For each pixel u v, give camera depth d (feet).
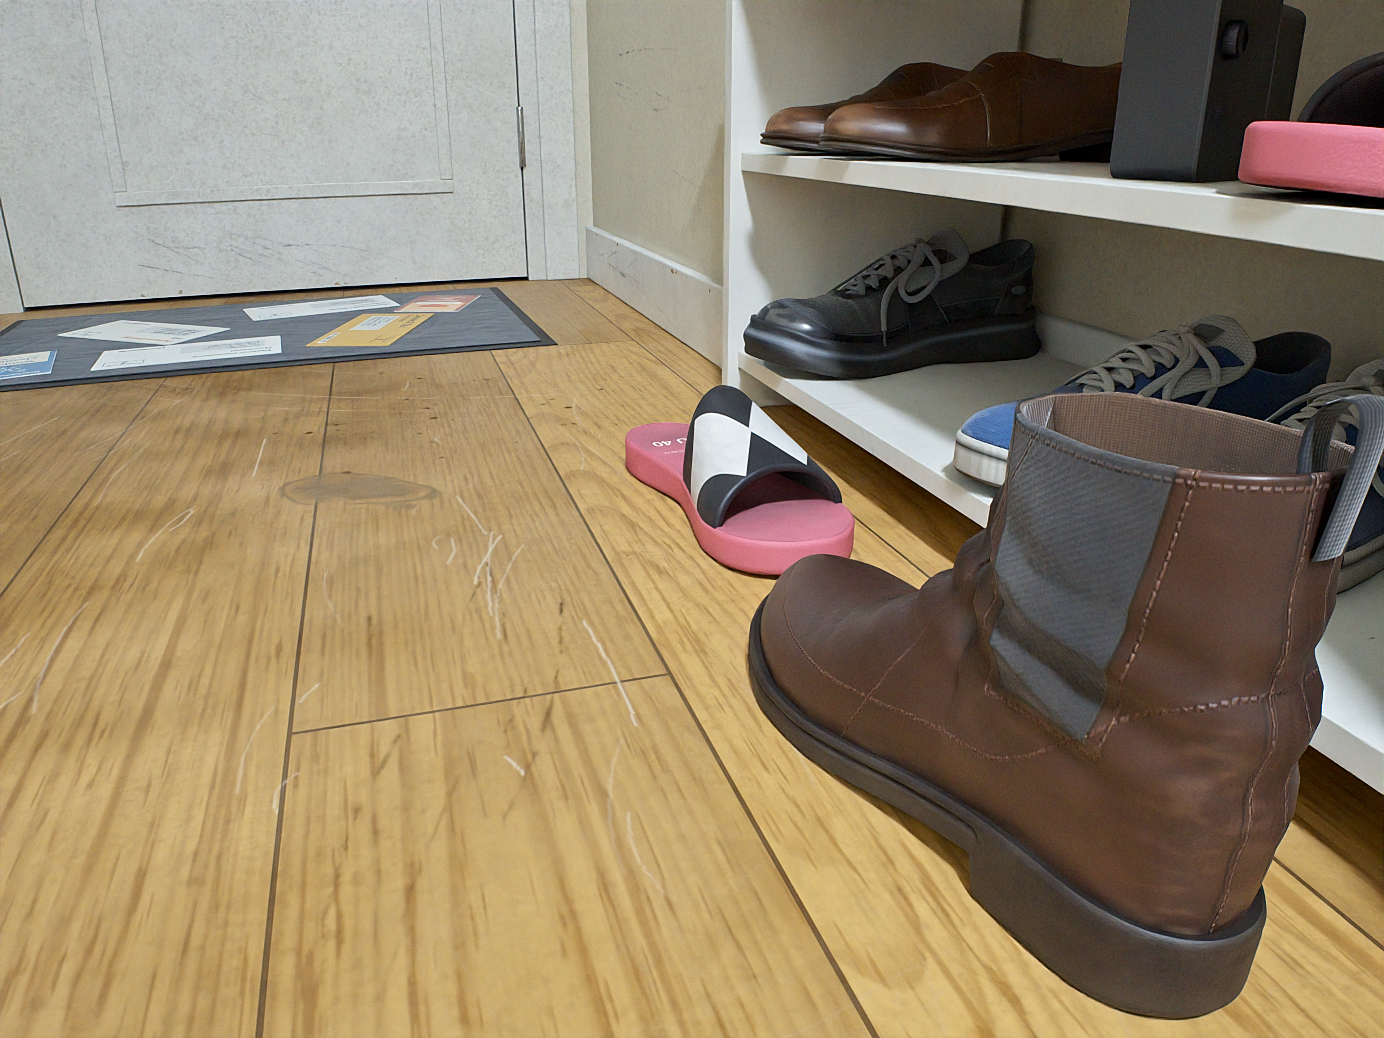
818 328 2.709
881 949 1.102
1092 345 2.890
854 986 1.054
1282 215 1.168
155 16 4.764
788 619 1.549
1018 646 1.039
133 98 4.866
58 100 4.765
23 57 4.651
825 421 2.540
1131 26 1.509
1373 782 1.130
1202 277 2.516
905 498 2.437
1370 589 1.516
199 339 4.232
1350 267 2.103
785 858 1.245
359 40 5.086
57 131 4.813
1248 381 1.920
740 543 1.994
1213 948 0.949
